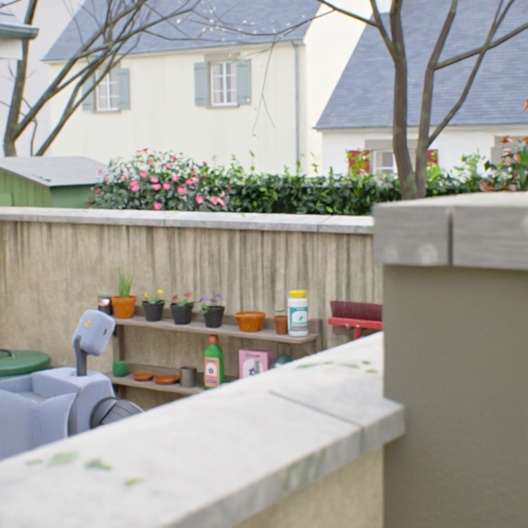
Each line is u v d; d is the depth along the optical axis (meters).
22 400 3.372
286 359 4.408
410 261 1.216
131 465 0.978
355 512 1.236
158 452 1.017
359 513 1.245
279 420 1.153
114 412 3.448
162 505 0.908
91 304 5.221
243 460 1.030
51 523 0.846
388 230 1.228
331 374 1.343
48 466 0.967
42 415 3.323
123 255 5.071
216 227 4.705
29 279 5.449
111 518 0.870
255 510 0.993
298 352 4.563
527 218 1.133
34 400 3.501
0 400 3.471
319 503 1.160
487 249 1.162
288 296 4.563
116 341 5.066
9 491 0.889
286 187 11.847
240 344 4.733
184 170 10.917
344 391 1.284
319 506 1.161
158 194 10.360
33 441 3.330
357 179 11.308
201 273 4.817
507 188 4.363
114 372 4.945
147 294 5.011
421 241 1.205
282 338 4.347
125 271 4.875
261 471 1.011
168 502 0.915
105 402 3.523
